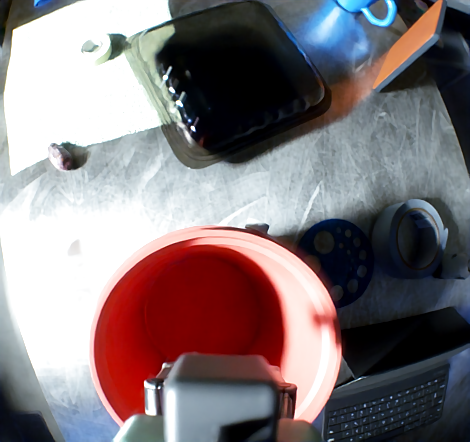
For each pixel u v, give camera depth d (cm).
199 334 38.7
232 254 29.6
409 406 41.5
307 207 43.1
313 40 46.8
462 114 162.5
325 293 21.4
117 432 35.6
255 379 6.0
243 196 42.0
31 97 39.1
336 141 44.9
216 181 41.7
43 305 36.4
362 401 40.5
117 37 42.1
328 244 42.9
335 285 42.4
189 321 38.8
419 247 45.1
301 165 43.6
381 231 41.6
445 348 36.0
